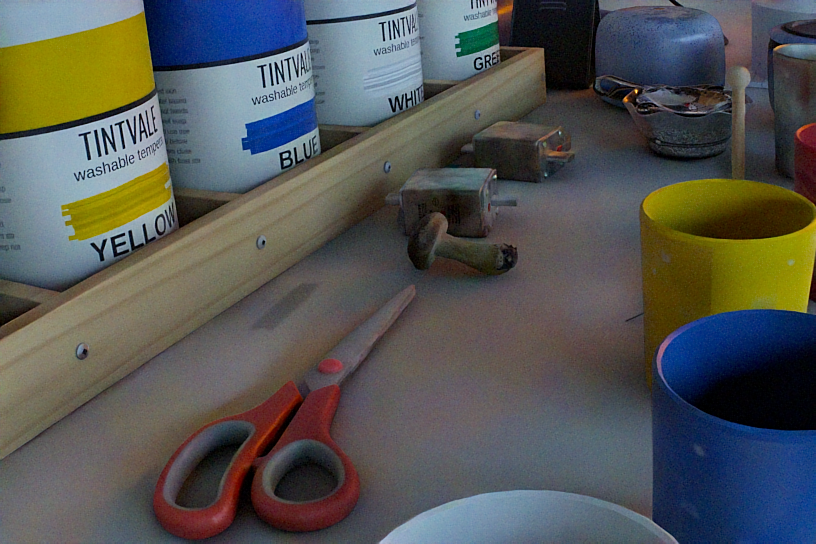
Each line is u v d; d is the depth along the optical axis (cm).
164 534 34.2
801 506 23.8
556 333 46.3
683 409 24.8
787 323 28.9
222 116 54.7
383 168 63.8
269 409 39.9
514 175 67.1
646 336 39.6
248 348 47.4
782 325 29.0
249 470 36.4
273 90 55.5
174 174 56.5
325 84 65.8
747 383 30.0
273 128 56.2
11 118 42.6
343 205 60.3
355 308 50.6
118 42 44.3
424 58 76.9
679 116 65.8
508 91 79.3
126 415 42.3
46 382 41.2
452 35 76.3
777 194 39.2
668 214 40.4
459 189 57.4
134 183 46.6
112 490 37.0
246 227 52.3
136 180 46.7
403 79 67.7
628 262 53.1
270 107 55.7
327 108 66.5
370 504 35.2
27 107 42.5
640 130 70.4
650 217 37.1
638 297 49.0
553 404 40.5
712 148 68.2
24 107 42.4
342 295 52.3
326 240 59.1
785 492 23.7
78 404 43.1
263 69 54.7
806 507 23.8
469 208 57.5
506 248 52.0
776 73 62.2
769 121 76.8
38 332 40.5
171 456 37.0
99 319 43.7
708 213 41.0
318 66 65.4
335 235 59.9
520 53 83.1
